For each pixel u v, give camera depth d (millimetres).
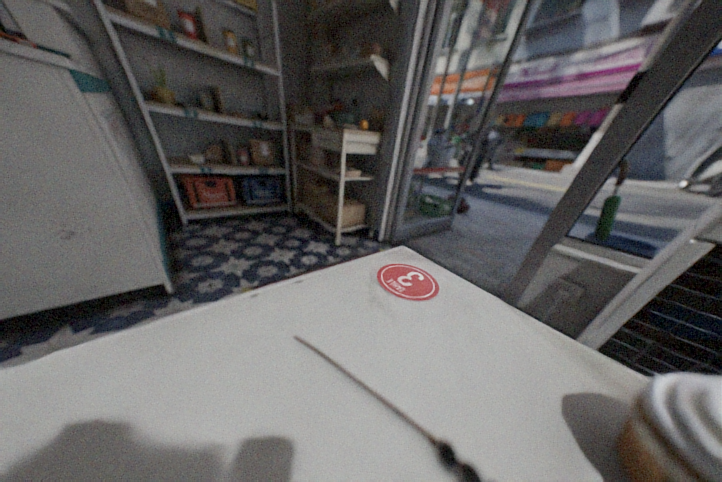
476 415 115
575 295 1019
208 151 1947
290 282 189
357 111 1868
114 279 1029
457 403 118
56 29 1022
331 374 123
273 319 153
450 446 96
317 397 113
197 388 113
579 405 128
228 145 1918
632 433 103
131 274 1052
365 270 218
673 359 781
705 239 579
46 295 950
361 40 1685
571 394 132
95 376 117
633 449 103
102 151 856
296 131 2079
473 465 93
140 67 1692
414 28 1360
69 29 1135
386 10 1483
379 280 204
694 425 87
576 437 115
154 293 1162
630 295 671
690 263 598
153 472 90
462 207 2991
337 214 1711
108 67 1626
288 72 2169
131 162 1253
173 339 135
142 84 1721
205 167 1794
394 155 1666
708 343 779
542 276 1114
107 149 859
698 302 769
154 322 144
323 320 156
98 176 876
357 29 1695
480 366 139
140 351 128
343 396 114
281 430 101
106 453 94
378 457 96
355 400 113
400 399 116
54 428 101
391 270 222
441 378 129
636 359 726
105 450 95
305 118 1781
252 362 125
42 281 927
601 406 130
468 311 181
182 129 1914
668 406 95
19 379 116
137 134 1799
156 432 99
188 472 90
